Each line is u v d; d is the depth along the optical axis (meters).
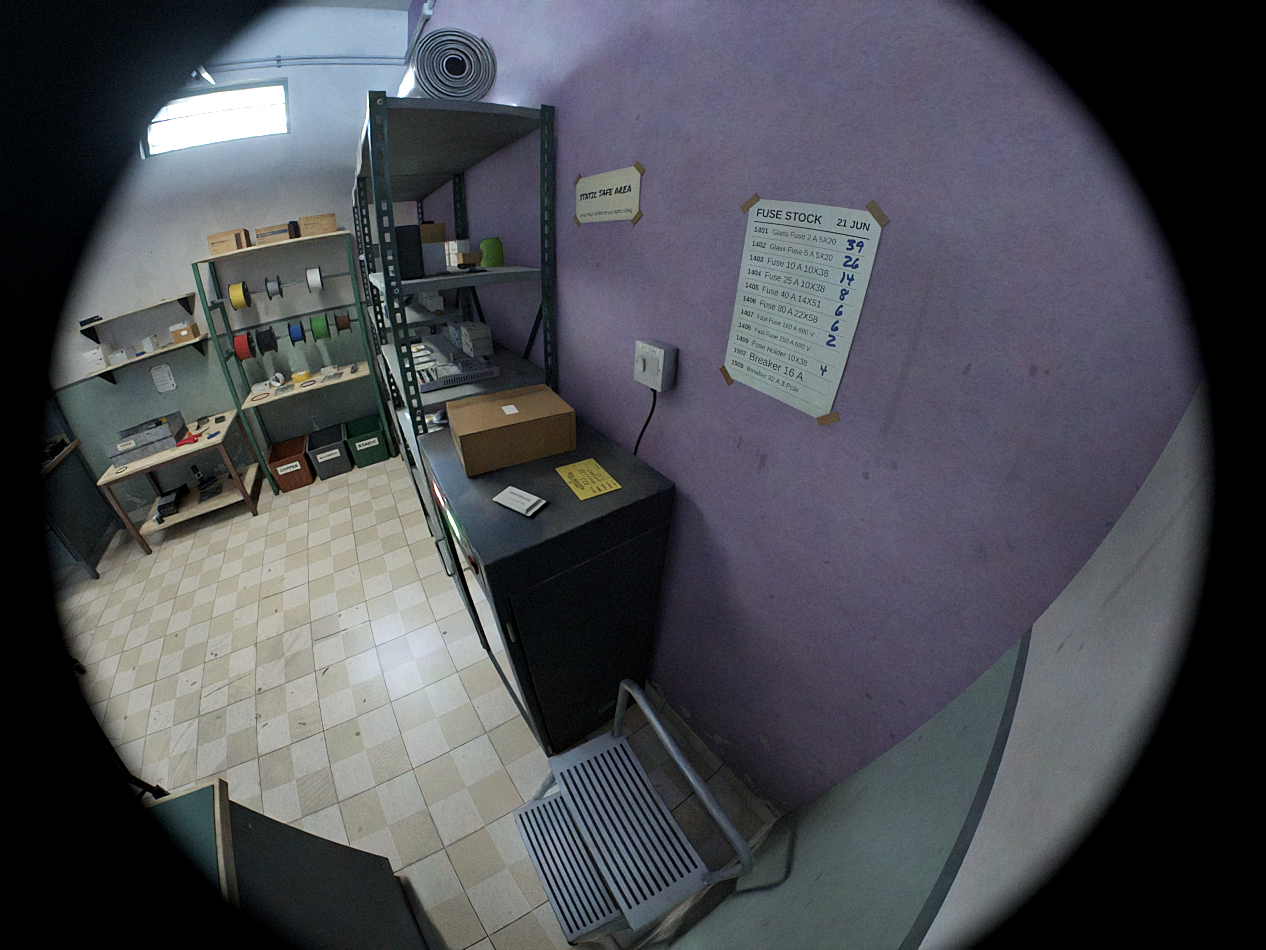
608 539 0.752
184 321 1.627
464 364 1.147
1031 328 0.285
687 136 0.538
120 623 1.178
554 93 0.753
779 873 0.482
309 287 1.988
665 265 0.690
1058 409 0.284
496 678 1.427
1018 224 0.259
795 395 0.563
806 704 0.726
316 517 2.143
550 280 1.006
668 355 0.728
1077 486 0.282
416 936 0.584
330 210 2.000
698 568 0.904
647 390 0.857
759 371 0.603
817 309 0.487
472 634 1.594
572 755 0.810
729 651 0.899
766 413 0.622
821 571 0.618
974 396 0.358
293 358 2.298
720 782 1.119
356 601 1.656
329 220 1.834
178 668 1.117
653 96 0.551
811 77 0.352
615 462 0.866
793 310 0.518
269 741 1.010
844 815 0.484
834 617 0.617
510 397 0.907
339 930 0.386
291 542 1.929
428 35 0.546
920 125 0.290
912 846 0.241
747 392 0.640
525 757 1.170
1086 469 0.271
